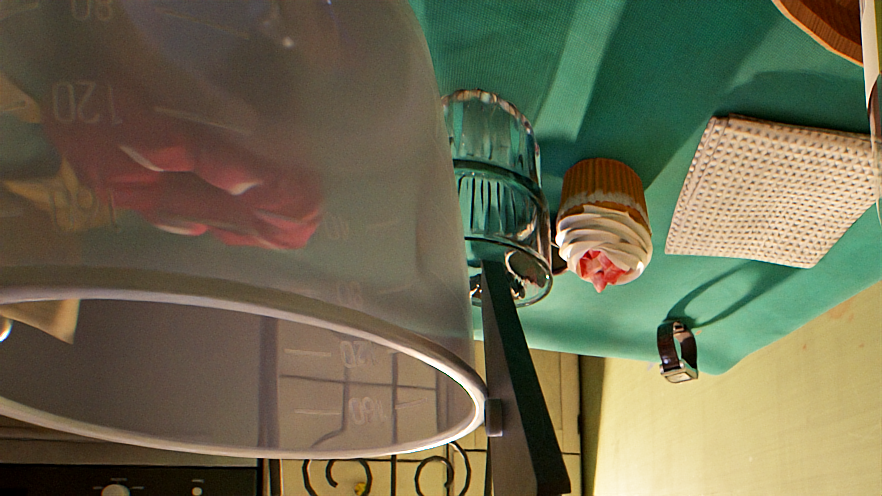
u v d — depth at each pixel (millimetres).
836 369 730
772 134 302
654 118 297
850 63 270
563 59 257
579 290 490
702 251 421
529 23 238
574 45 250
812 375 771
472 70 260
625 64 262
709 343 642
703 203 360
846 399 714
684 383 1110
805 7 192
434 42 244
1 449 1038
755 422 893
